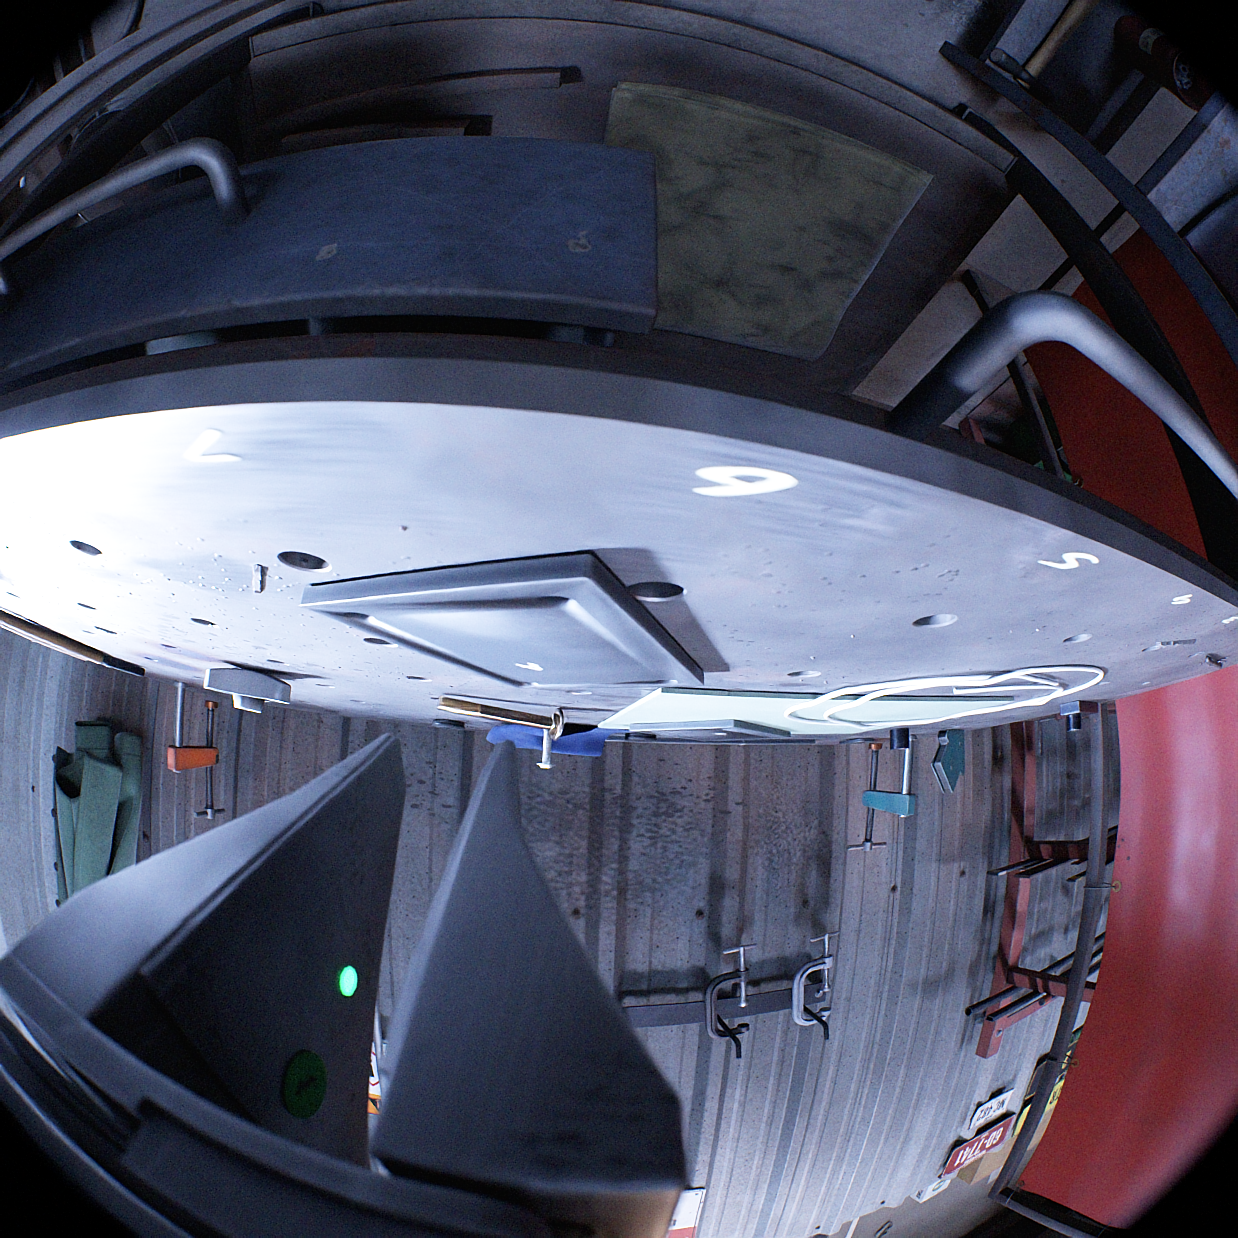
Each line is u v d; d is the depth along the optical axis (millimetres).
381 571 147
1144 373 79
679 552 129
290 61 293
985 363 96
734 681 292
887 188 519
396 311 114
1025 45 217
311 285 105
